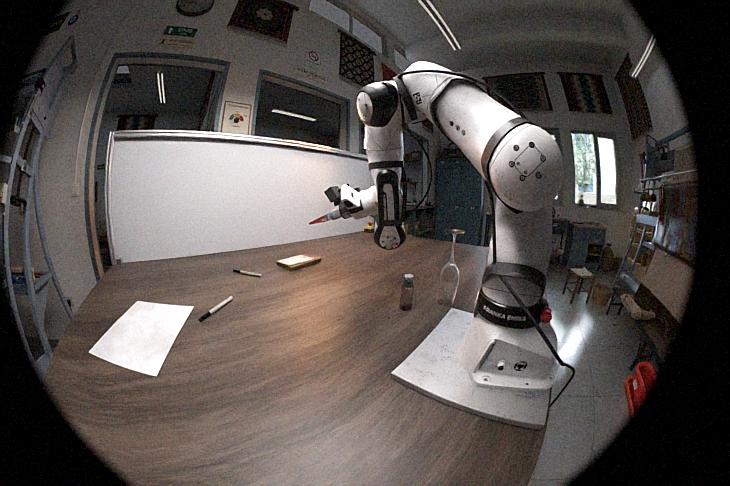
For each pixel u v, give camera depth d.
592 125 1.570
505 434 0.096
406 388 0.241
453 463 0.084
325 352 0.341
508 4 1.182
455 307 0.484
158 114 2.911
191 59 0.927
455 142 0.303
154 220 0.690
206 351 0.280
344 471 0.098
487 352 0.215
